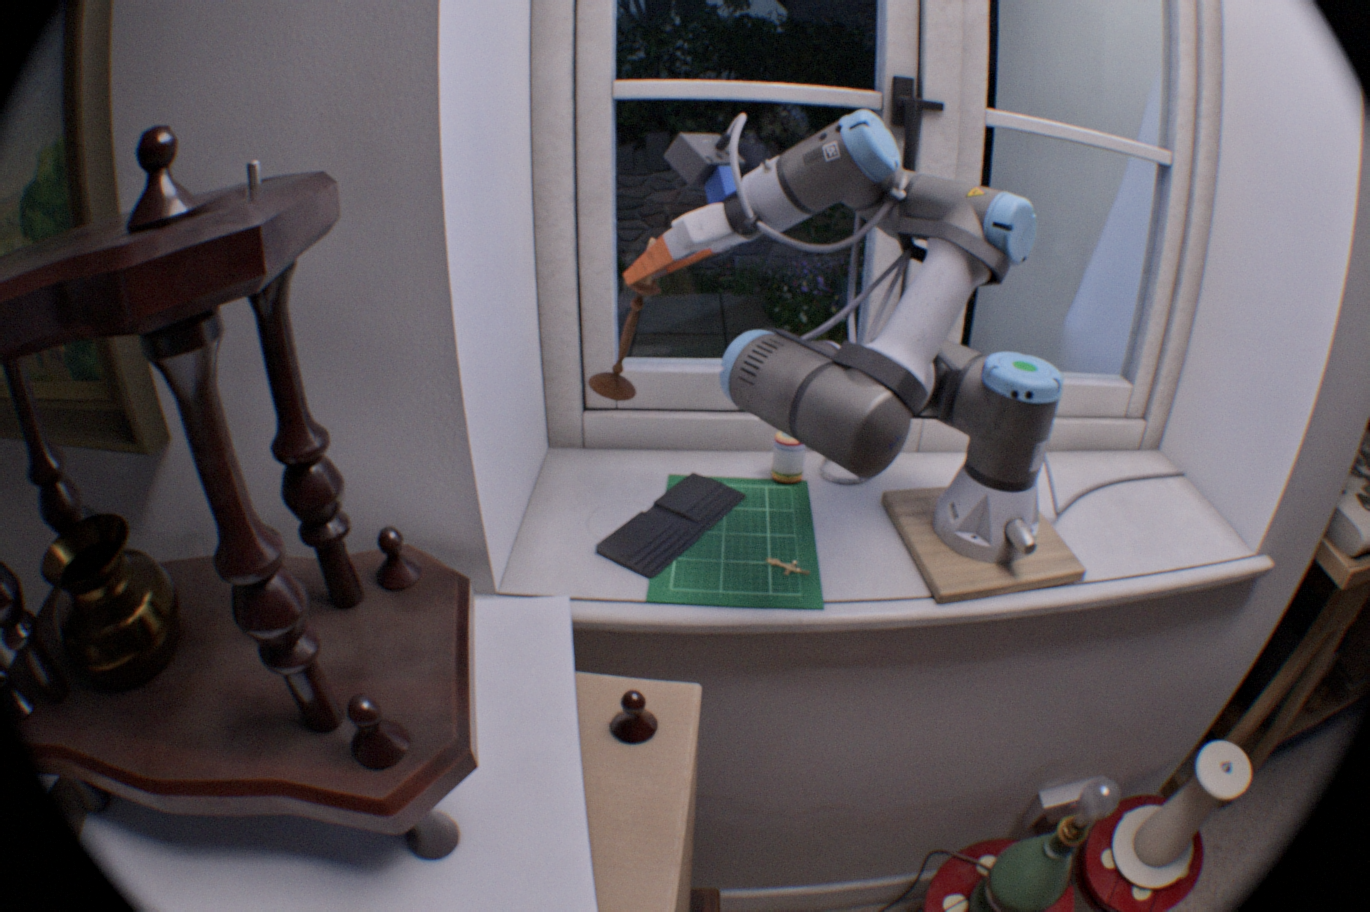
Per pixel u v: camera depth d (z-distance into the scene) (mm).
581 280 839
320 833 335
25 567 727
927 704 741
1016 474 646
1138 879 695
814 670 706
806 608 645
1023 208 498
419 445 585
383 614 397
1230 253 718
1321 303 530
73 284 162
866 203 576
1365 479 710
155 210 178
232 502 240
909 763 802
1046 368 638
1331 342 516
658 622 637
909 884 988
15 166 414
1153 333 851
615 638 684
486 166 590
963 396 669
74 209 439
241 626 255
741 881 977
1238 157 662
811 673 708
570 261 814
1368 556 599
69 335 172
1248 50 574
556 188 774
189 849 285
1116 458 903
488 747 429
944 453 923
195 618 363
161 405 571
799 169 559
